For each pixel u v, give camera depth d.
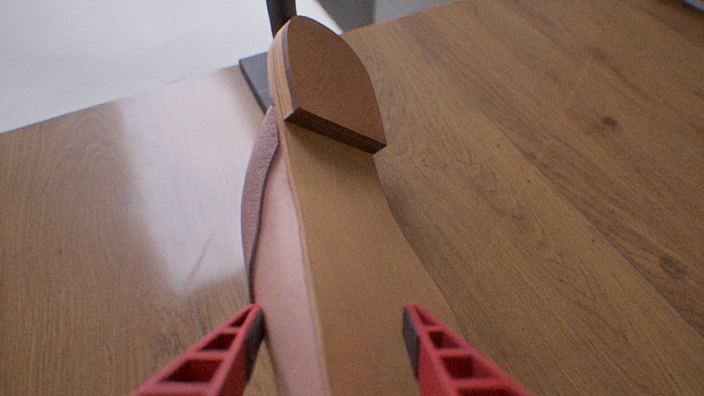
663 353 0.187
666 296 0.203
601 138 0.264
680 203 0.236
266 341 0.130
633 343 0.189
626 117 0.276
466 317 0.194
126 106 0.269
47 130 0.255
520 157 0.253
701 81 0.300
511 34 0.327
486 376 0.097
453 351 0.103
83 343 0.182
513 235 0.220
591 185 0.241
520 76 0.297
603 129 0.269
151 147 0.249
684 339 0.191
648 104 0.284
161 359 0.179
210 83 0.284
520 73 0.299
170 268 0.204
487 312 0.195
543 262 0.212
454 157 0.251
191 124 0.261
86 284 0.198
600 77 0.299
